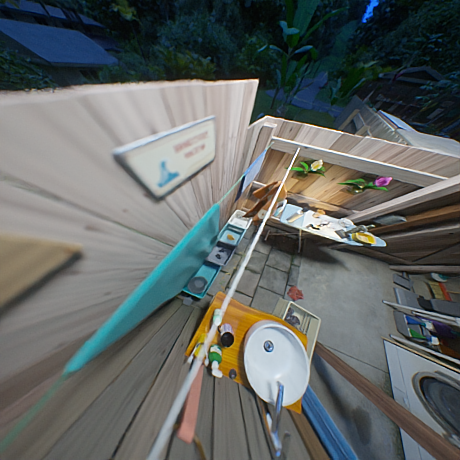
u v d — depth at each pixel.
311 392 0.625
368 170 0.830
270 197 0.708
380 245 1.098
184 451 0.334
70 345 0.321
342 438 0.466
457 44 10.597
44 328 0.235
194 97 0.252
